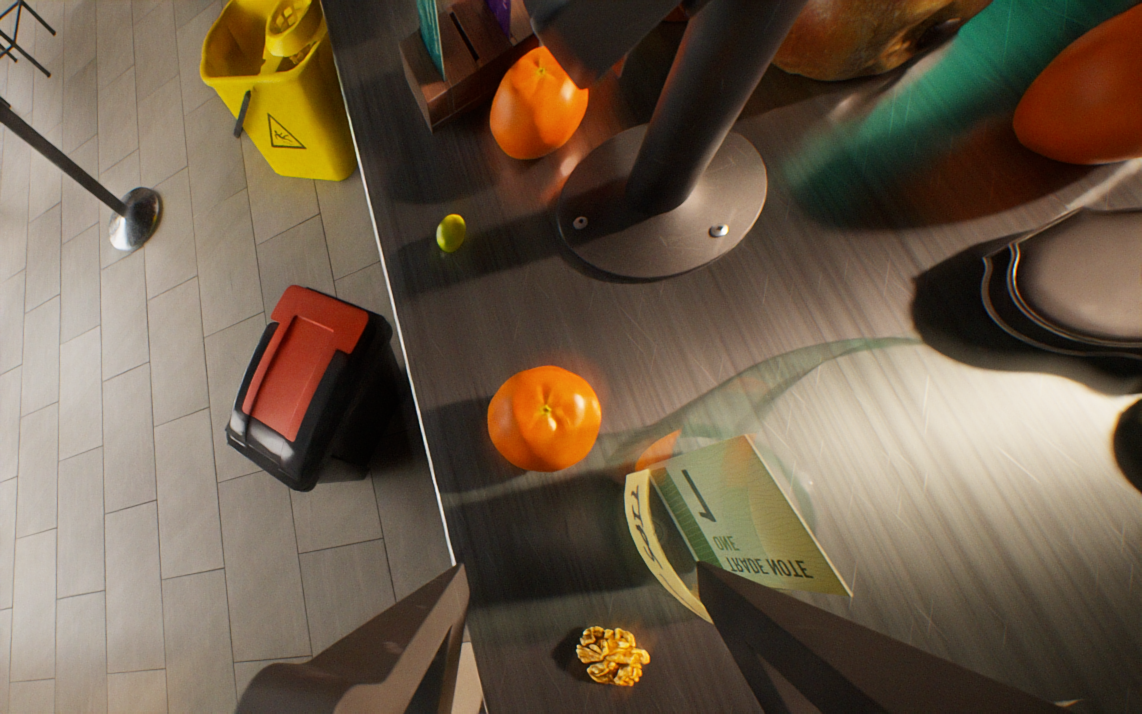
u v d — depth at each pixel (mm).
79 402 1889
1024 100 193
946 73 221
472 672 1058
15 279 2311
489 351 291
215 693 1341
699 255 247
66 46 2578
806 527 155
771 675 73
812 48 228
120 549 1622
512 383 238
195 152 1884
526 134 273
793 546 162
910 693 51
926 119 221
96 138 2242
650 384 249
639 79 284
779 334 229
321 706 61
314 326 852
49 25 2728
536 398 226
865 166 228
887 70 227
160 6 2228
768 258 237
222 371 1579
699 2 121
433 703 92
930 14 206
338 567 1252
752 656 77
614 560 240
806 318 226
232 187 1745
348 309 827
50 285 2160
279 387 860
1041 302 183
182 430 1606
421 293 320
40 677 1670
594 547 245
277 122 1330
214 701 1337
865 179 227
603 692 231
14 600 1818
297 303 877
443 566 1133
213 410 1562
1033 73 208
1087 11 204
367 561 1220
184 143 1929
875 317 215
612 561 241
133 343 1814
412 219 335
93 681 1554
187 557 1485
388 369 996
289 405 845
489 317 296
